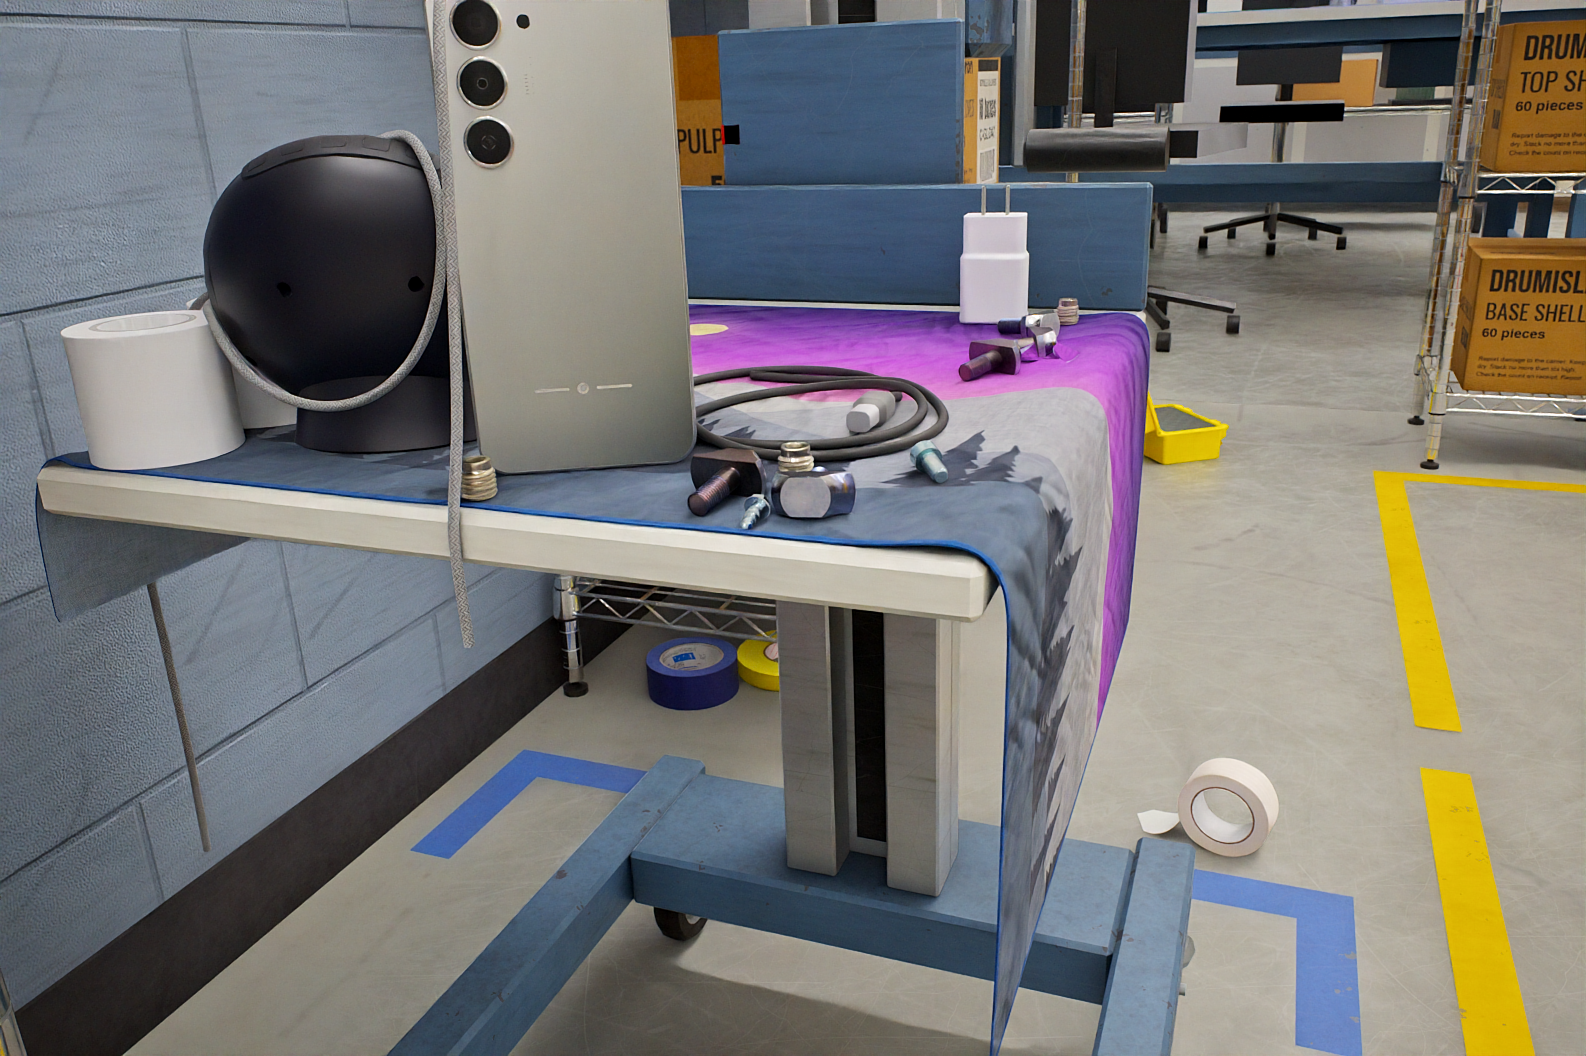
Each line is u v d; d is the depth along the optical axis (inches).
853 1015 41.49
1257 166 107.73
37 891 37.72
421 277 17.51
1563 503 85.89
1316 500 88.37
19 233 35.34
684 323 16.93
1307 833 50.30
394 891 48.90
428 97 51.45
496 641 59.61
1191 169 109.73
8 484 35.71
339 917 47.47
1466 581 73.78
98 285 37.86
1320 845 49.50
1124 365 23.40
